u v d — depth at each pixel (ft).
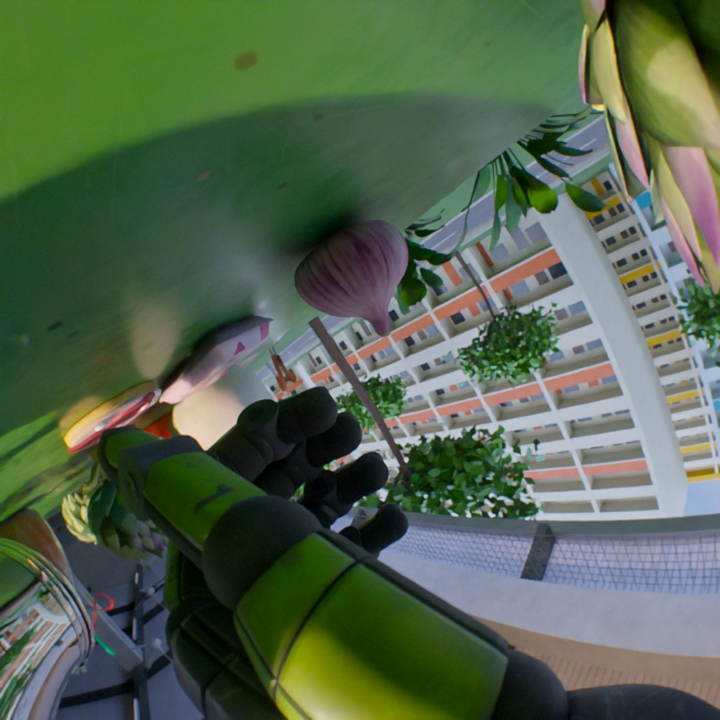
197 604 0.209
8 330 0.230
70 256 0.220
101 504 0.996
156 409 1.302
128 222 0.238
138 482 0.225
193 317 0.582
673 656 3.576
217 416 1.124
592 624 5.348
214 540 0.176
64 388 0.442
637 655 4.199
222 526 0.180
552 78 0.383
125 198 0.210
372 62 0.218
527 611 6.730
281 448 0.371
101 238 0.231
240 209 0.341
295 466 0.401
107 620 16.011
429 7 0.174
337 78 0.220
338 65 0.205
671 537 6.083
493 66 0.295
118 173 0.183
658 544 6.310
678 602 4.358
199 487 0.209
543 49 0.288
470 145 0.540
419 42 0.213
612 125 0.198
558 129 3.100
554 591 6.762
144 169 0.197
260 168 0.289
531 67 0.327
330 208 0.495
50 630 0.360
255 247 0.468
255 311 0.854
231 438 0.344
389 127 0.342
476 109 0.397
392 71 0.241
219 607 0.190
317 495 0.419
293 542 0.176
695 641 3.450
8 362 0.268
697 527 5.571
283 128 0.250
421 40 0.212
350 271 0.564
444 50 0.237
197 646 0.170
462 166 0.649
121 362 0.531
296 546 0.171
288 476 0.394
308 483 0.441
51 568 0.445
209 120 0.193
